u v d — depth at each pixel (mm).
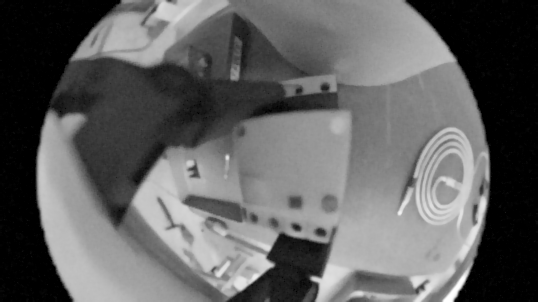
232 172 167
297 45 54
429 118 59
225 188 182
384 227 104
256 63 113
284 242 68
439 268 65
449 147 52
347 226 123
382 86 73
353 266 132
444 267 58
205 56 108
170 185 282
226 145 158
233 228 210
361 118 91
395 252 102
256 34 101
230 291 298
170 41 156
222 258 252
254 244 202
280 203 53
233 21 80
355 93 86
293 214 52
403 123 74
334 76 54
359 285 115
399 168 86
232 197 181
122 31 120
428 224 77
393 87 69
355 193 111
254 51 109
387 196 97
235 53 101
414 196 83
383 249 109
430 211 75
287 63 102
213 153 172
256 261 199
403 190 88
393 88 69
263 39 101
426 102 56
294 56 74
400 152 82
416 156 75
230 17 85
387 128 83
